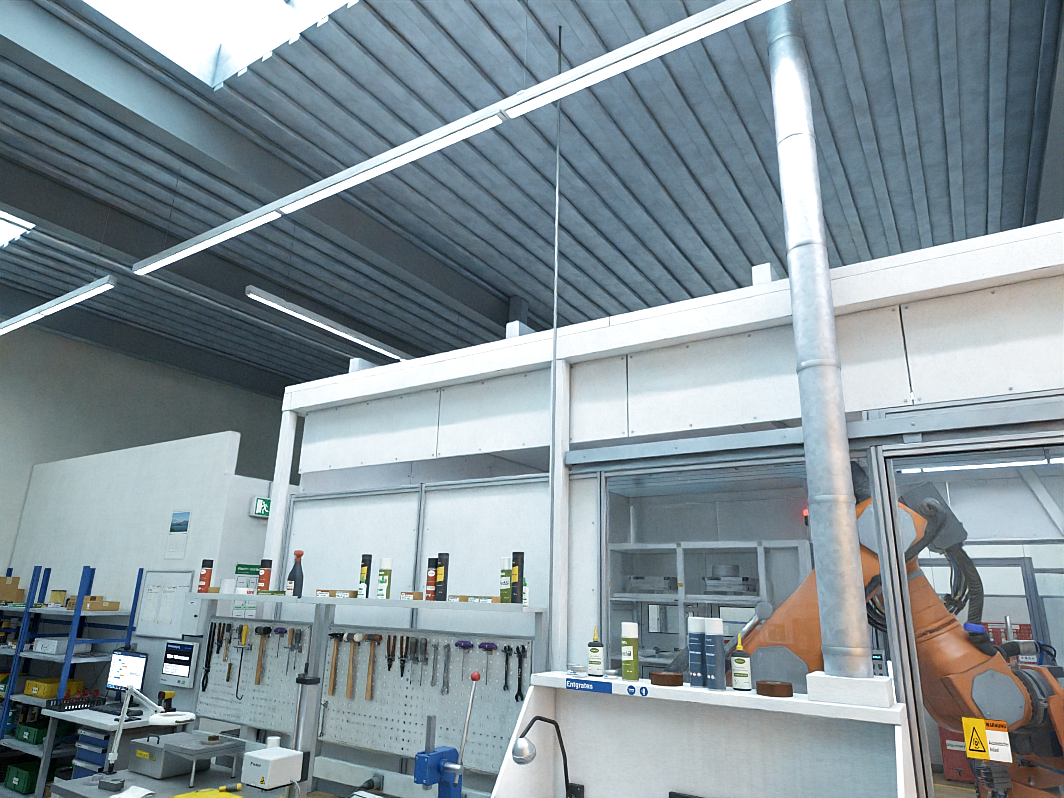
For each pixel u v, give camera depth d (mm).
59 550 7190
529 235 6046
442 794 2569
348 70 4244
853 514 2330
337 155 5076
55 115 4655
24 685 6157
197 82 4379
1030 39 3880
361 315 7907
